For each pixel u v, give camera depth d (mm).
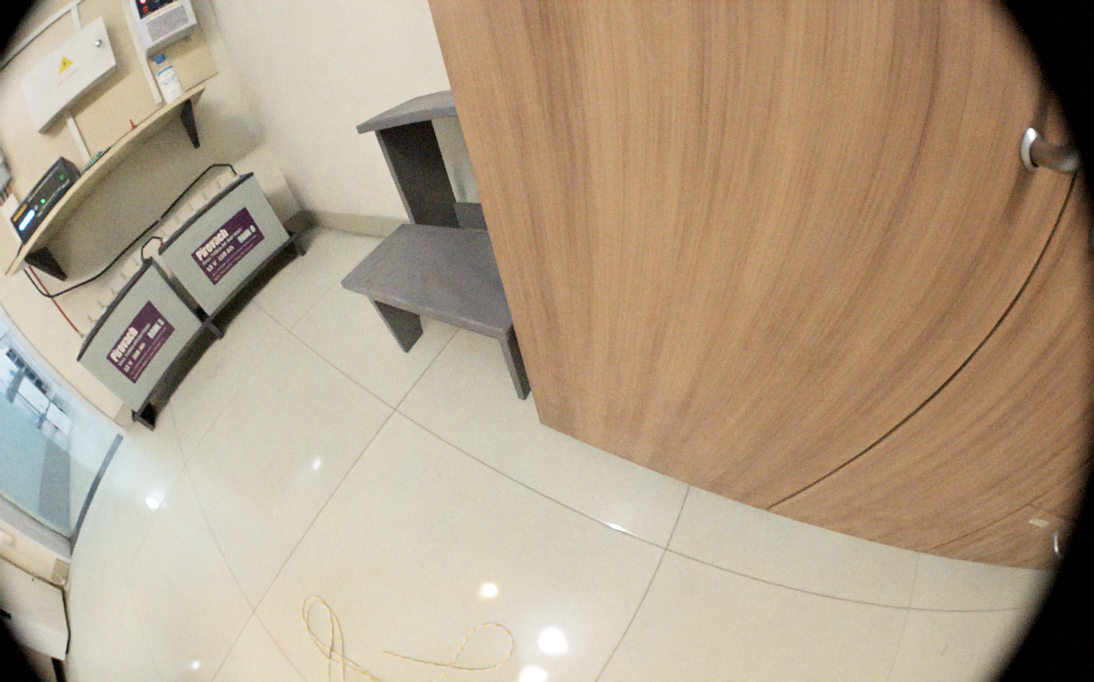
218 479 617
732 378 227
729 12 74
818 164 98
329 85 730
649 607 376
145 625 278
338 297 1009
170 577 411
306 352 866
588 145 161
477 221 794
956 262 64
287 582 449
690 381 257
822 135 88
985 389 67
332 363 817
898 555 252
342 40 583
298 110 876
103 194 522
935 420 113
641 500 491
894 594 209
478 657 361
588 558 447
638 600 387
